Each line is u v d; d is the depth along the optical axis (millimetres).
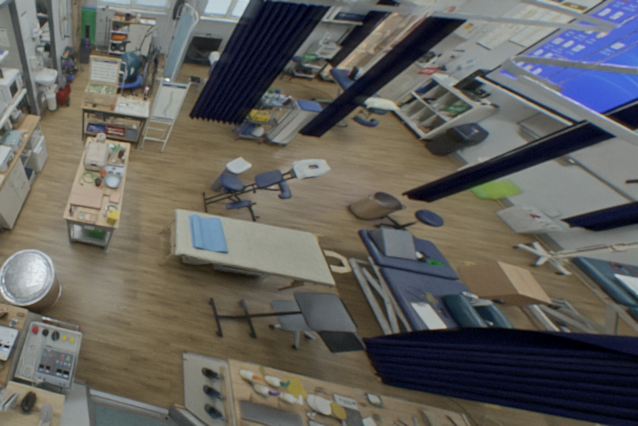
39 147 3622
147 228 3379
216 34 6133
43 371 1597
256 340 2577
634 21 2969
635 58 2957
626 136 1266
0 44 4079
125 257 3102
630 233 2903
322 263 2408
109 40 6795
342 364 2471
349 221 3577
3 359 1586
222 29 6015
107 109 3767
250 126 4554
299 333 2633
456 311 2326
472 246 3389
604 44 3137
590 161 3226
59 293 2783
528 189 3665
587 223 3010
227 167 3396
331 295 1720
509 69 1757
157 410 2200
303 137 4793
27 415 1212
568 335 1272
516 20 2481
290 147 4586
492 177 2748
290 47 3108
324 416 1548
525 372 1392
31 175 3692
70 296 2784
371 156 4509
